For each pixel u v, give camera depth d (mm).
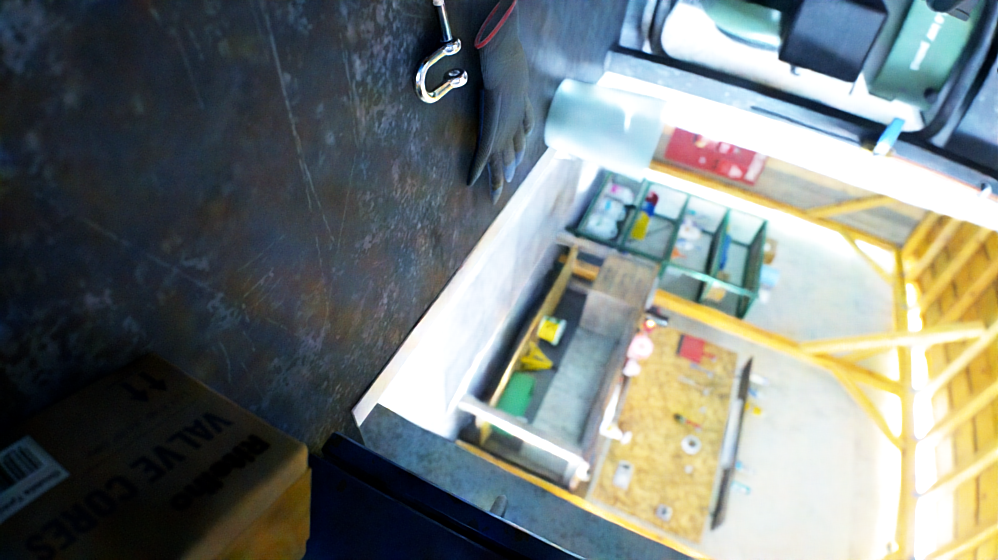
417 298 466
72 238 156
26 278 145
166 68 166
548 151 706
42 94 130
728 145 5182
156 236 189
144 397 181
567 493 3223
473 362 3172
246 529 160
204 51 178
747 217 5577
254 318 264
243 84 201
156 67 162
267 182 237
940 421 3358
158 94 167
